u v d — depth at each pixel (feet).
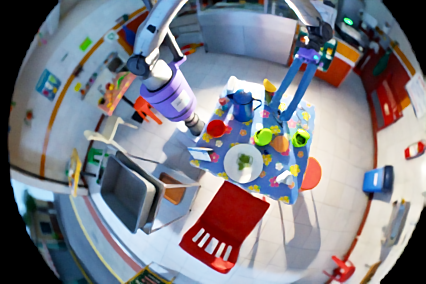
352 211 2.852
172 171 4.541
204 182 4.694
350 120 4.149
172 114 2.634
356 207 2.830
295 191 1.917
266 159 2.209
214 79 6.237
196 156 2.301
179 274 3.372
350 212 2.879
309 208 3.587
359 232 2.123
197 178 4.789
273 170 2.123
